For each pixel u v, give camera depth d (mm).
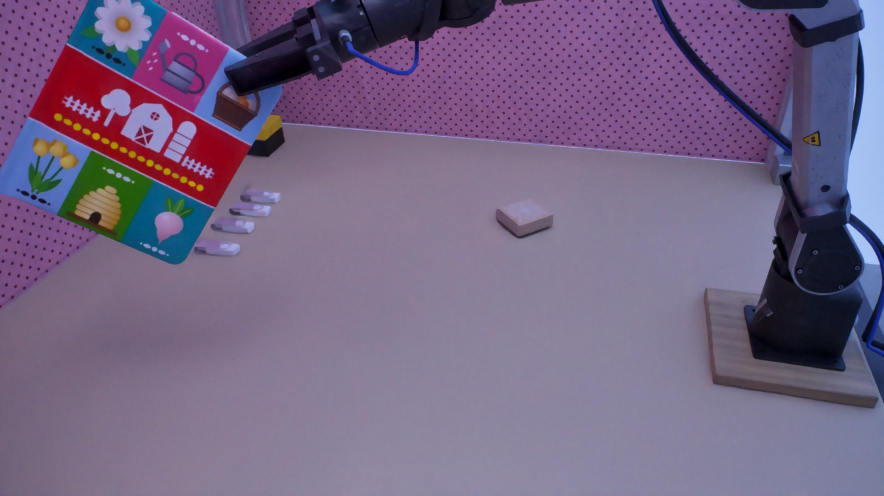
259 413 657
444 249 901
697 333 740
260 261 889
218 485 586
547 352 721
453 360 714
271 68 564
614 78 1085
